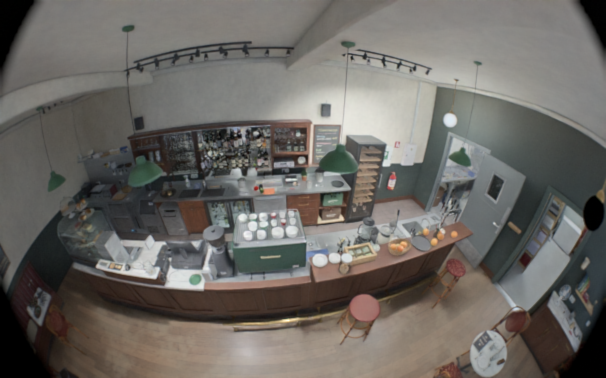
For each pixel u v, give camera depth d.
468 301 2.084
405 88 3.598
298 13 0.988
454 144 4.582
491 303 1.880
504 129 2.184
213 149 3.158
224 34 1.343
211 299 1.800
